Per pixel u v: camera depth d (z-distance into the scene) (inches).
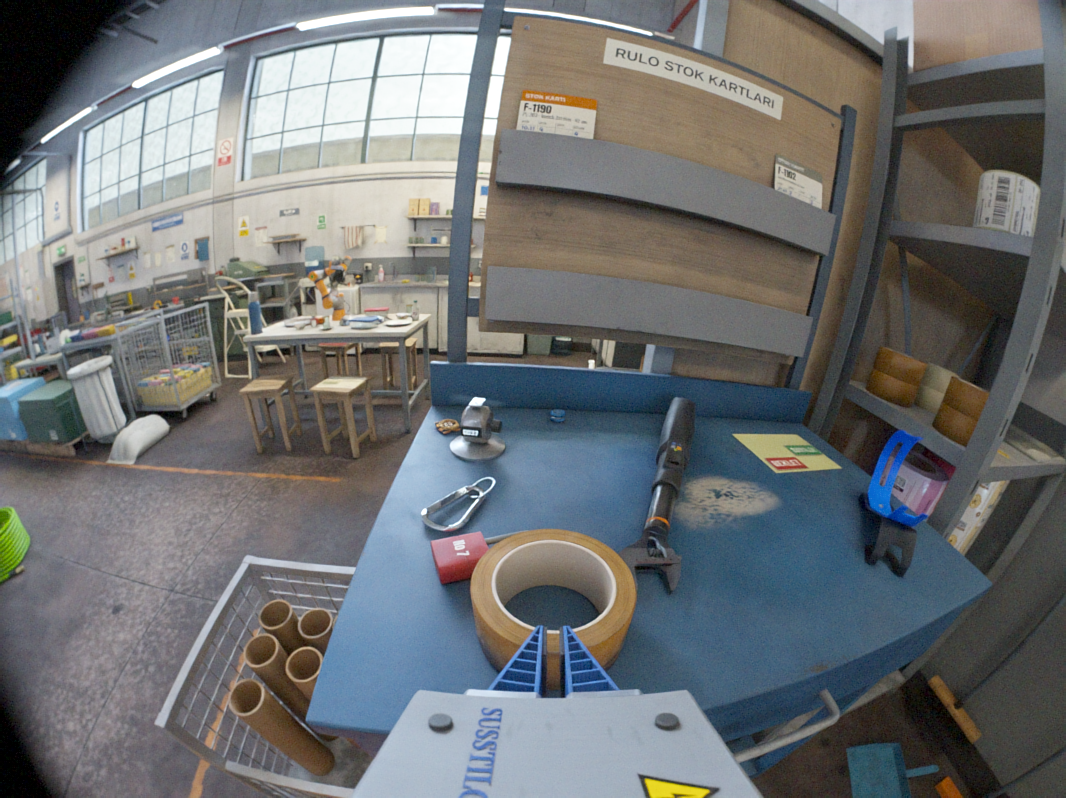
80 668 16.65
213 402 96.91
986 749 24.63
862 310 24.51
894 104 16.53
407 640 8.56
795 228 19.57
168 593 35.76
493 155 16.15
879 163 18.71
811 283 22.98
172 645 29.40
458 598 10.21
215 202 114.37
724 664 9.23
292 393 81.98
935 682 34.14
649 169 16.84
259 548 51.38
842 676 11.21
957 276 22.92
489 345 172.08
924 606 11.18
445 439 18.61
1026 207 10.67
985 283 20.36
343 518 63.95
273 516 59.26
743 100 16.22
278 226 134.17
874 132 19.74
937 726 33.64
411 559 11.18
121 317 101.69
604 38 13.51
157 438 68.63
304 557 53.00
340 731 6.02
